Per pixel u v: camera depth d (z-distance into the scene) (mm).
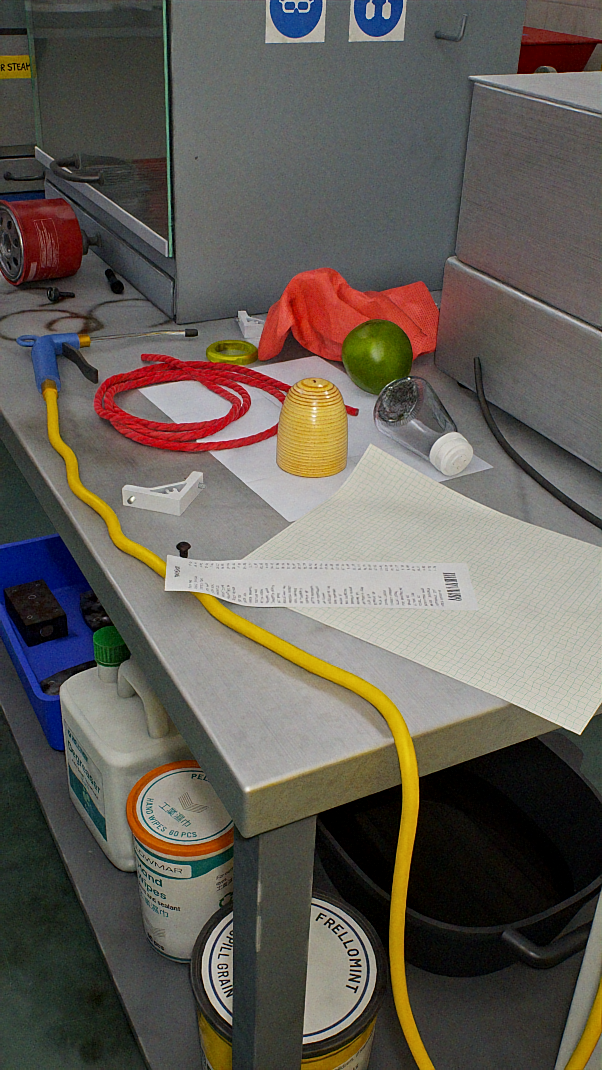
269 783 598
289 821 621
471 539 834
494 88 931
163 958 1246
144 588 759
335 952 1069
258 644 707
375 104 1209
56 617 1742
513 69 1269
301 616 737
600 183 839
